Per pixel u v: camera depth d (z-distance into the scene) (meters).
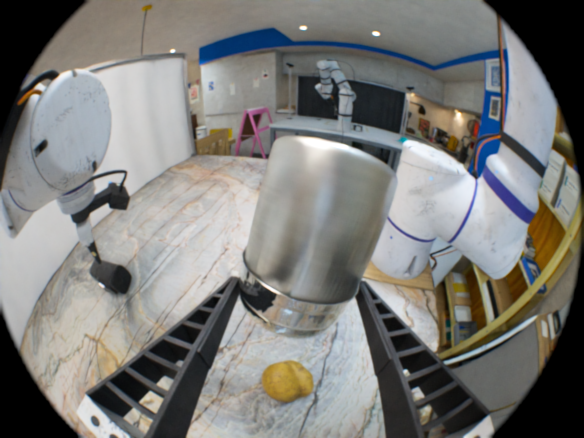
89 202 0.186
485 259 0.184
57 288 0.224
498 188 0.136
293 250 0.065
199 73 2.885
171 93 0.733
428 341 0.242
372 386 0.199
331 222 0.060
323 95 1.643
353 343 0.276
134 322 0.268
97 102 0.061
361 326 0.302
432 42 0.589
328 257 0.063
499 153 0.130
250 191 0.693
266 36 1.652
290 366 0.213
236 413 0.167
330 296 0.068
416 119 2.216
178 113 0.849
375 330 0.062
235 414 0.166
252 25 1.391
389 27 0.697
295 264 0.065
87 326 0.201
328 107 2.120
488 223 0.169
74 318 0.192
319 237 0.061
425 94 1.663
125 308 0.288
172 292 0.350
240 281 0.087
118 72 0.349
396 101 1.700
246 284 0.080
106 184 0.554
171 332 0.054
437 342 0.232
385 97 1.735
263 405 0.186
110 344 0.200
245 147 3.083
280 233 0.066
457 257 0.887
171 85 0.702
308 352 0.269
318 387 0.214
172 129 0.864
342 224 0.060
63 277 0.272
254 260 0.077
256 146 3.003
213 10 0.786
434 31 0.404
